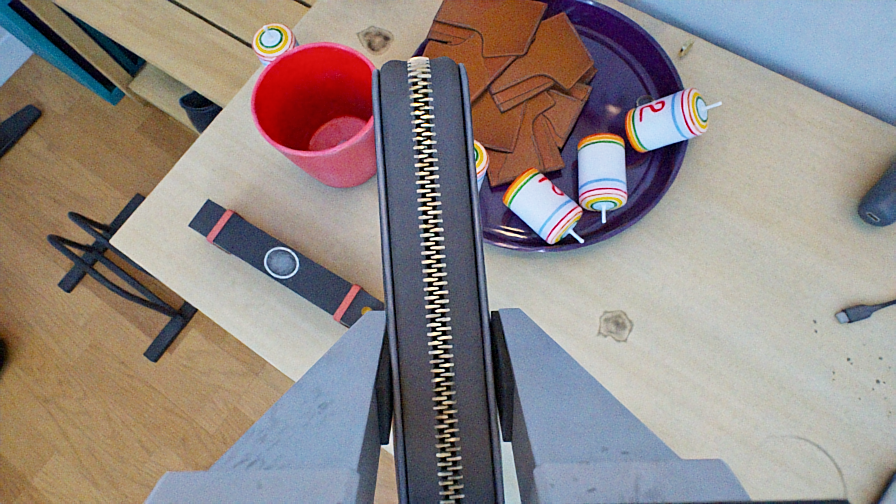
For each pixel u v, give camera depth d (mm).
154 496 77
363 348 122
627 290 462
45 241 1178
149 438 1032
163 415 1043
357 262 488
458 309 120
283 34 499
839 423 418
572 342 452
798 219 469
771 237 466
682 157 468
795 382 429
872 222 446
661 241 472
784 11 483
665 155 491
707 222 475
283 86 464
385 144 123
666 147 495
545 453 88
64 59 1116
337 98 503
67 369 1086
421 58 130
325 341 468
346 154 428
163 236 511
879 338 434
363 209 504
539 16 509
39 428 1054
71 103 1284
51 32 1109
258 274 492
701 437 422
